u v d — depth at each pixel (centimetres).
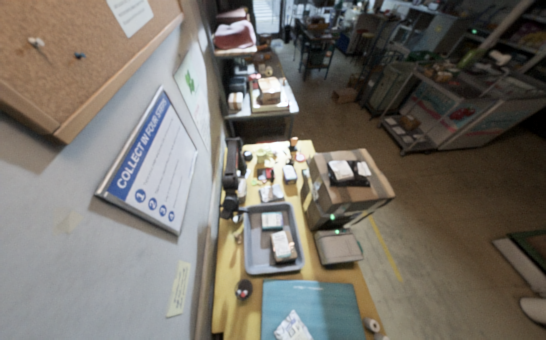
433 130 224.5
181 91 66.0
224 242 93.4
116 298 30.3
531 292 132.9
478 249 152.8
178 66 64.8
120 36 35.4
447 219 170.6
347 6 419.5
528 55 261.1
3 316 17.3
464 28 346.7
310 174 83.1
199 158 80.8
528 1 173.3
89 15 28.7
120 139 34.4
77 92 25.6
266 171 121.9
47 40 22.3
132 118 38.3
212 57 109.7
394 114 270.1
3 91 17.6
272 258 87.4
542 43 241.7
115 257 30.8
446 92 163.8
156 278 41.7
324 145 241.7
